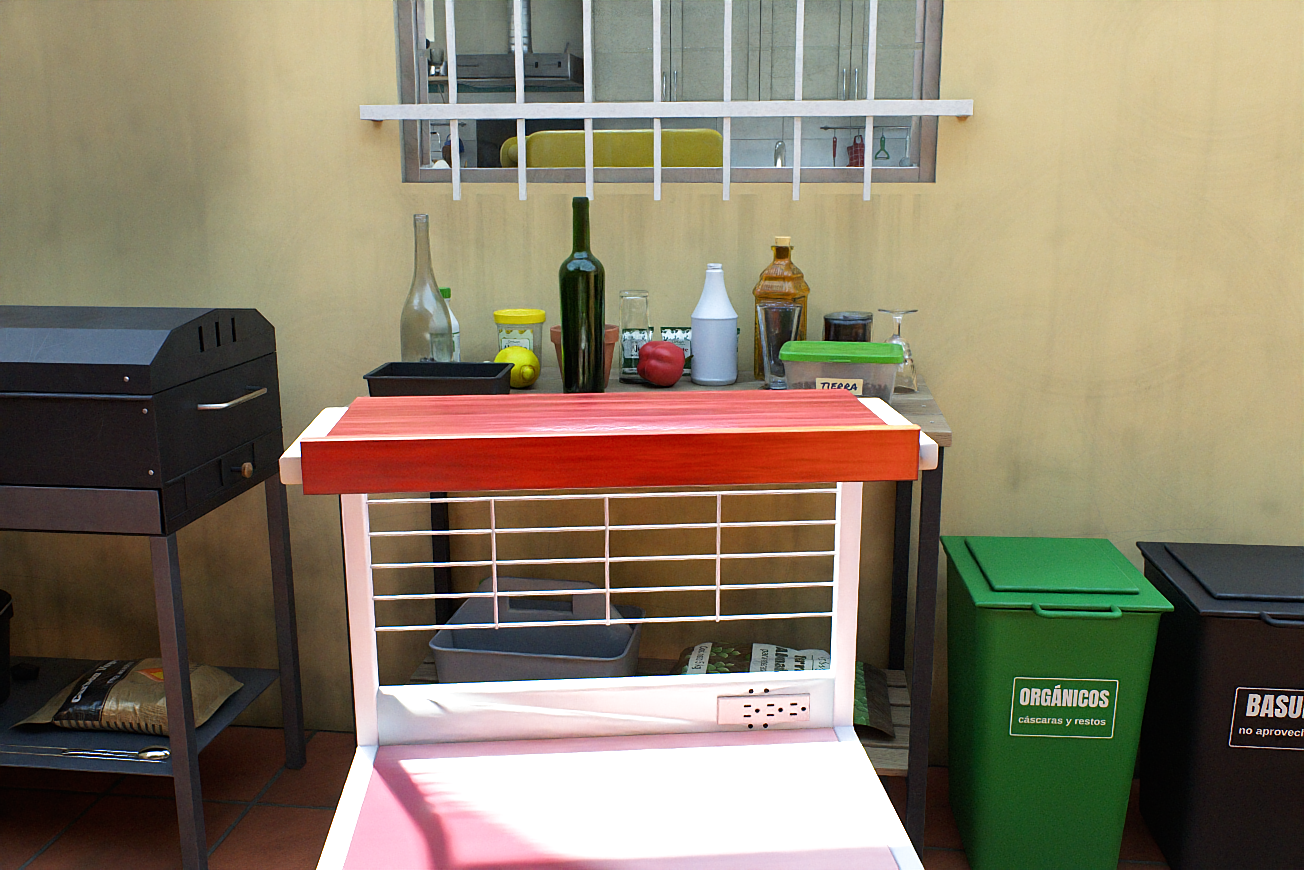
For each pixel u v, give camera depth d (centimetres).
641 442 69.2
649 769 88.4
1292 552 204.1
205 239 231.5
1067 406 218.1
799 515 228.9
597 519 234.2
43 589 253.1
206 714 212.1
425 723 91.9
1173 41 202.4
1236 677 183.4
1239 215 207.2
